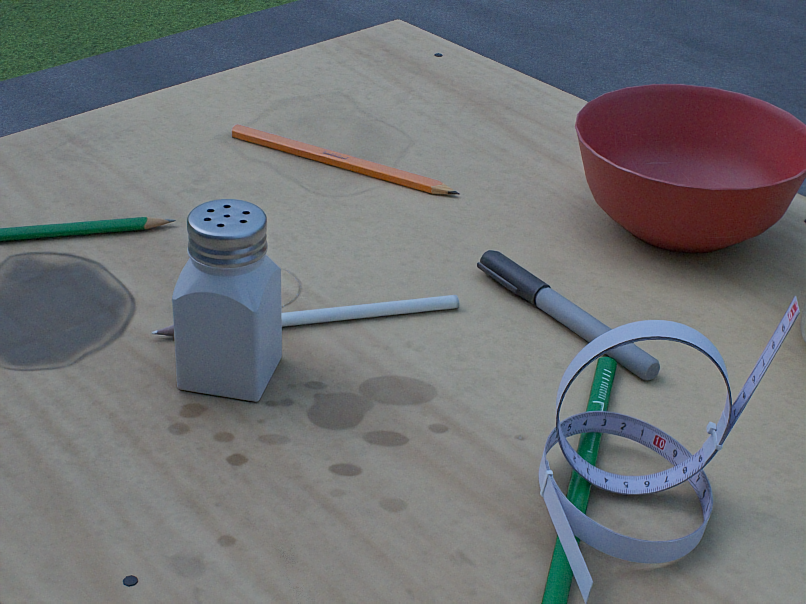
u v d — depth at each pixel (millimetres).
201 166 968
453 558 649
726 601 632
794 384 776
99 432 717
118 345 783
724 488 699
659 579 643
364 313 811
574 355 792
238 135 1002
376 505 678
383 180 960
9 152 974
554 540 662
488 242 895
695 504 688
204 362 735
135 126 1016
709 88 948
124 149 985
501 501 684
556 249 891
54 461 697
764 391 769
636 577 643
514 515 676
